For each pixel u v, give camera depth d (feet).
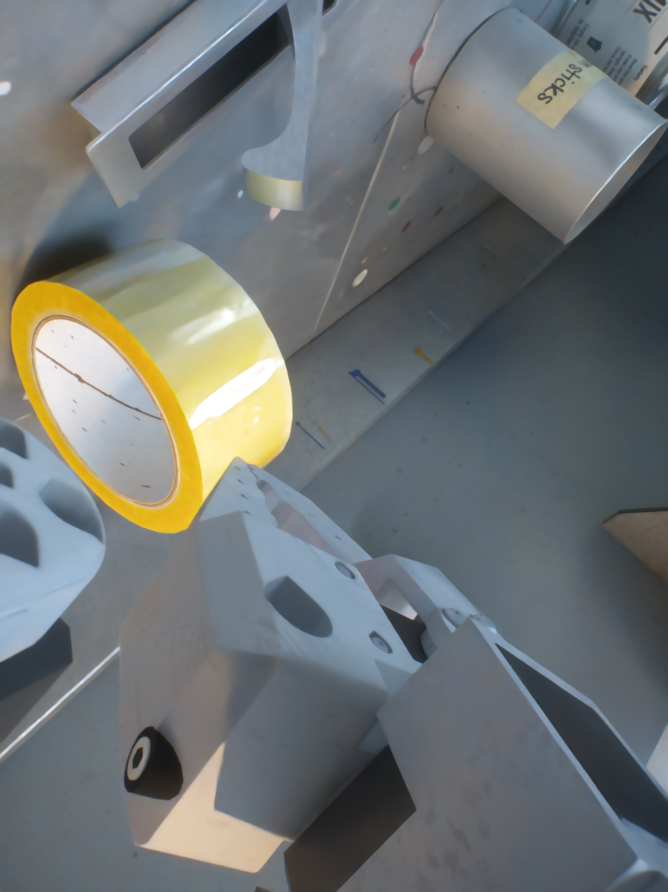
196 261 0.845
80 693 1.469
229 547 0.381
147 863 1.355
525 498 1.997
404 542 1.832
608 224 2.728
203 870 1.372
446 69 1.380
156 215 0.986
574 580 1.905
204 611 0.339
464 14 1.274
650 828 0.248
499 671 0.287
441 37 1.268
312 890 0.304
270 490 0.580
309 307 1.754
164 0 0.730
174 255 0.847
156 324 0.767
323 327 1.962
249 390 0.827
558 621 1.833
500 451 2.056
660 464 2.189
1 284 0.844
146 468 0.990
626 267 2.626
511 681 0.280
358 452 1.931
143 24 0.731
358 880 0.279
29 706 0.204
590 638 1.832
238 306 0.834
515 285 2.276
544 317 2.381
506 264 2.312
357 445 1.941
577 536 1.978
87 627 1.443
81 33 0.681
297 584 0.373
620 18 1.586
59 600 0.170
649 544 1.921
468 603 0.489
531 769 0.253
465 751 0.277
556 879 0.226
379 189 1.556
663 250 2.736
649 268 2.658
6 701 0.181
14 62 0.648
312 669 0.311
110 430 1.008
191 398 0.768
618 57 1.616
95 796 1.387
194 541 0.392
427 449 1.994
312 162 1.228
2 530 0.171
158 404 0.782
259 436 0.862
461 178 1.967
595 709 0.348
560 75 1.321
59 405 0.966
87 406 0.995
